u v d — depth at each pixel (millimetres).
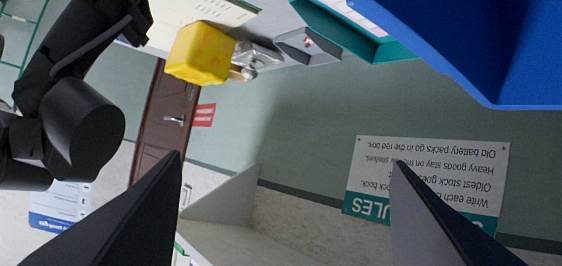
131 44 271
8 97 1584
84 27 219
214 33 623
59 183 1843
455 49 202
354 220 575
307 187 695
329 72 727
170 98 1688
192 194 1161
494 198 379
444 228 73
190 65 589
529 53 224
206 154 1138
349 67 680
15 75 1608
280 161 791
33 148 193
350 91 662
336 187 631
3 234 1528
